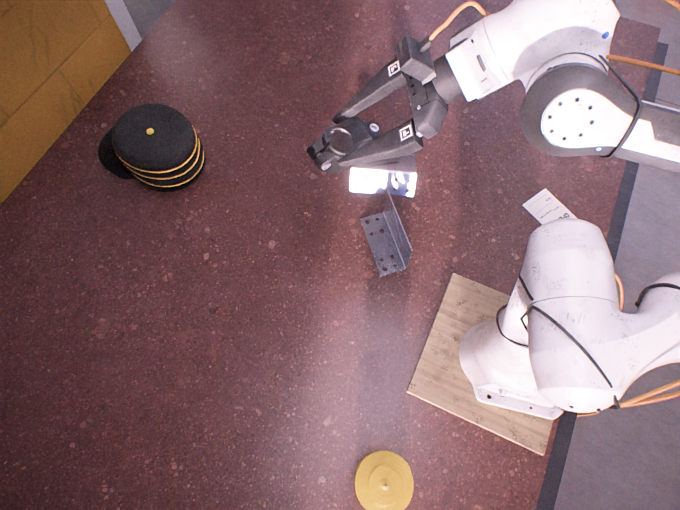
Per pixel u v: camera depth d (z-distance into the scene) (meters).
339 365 0.917
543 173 1.090
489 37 0.558
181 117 1.023
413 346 0.931
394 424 0.873
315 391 0.898
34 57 1.255
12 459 0.855
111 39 1.460
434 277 0.989
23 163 1.359
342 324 0.950
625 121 0.489
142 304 0.971
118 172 1.089
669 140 0.492
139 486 0.835
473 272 0.993
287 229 1.038
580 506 1.584
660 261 1.939
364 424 0.873
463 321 0.940
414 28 1.281
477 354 0.838
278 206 1.062
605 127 0.493
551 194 1.066
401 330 0.944
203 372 0.914
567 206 1.055
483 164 1.102
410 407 0.885
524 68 0.575
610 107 0.483
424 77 0.598
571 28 0.523
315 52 1.249
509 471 0.839
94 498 0.828
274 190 1.079
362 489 0.740
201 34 1.279
